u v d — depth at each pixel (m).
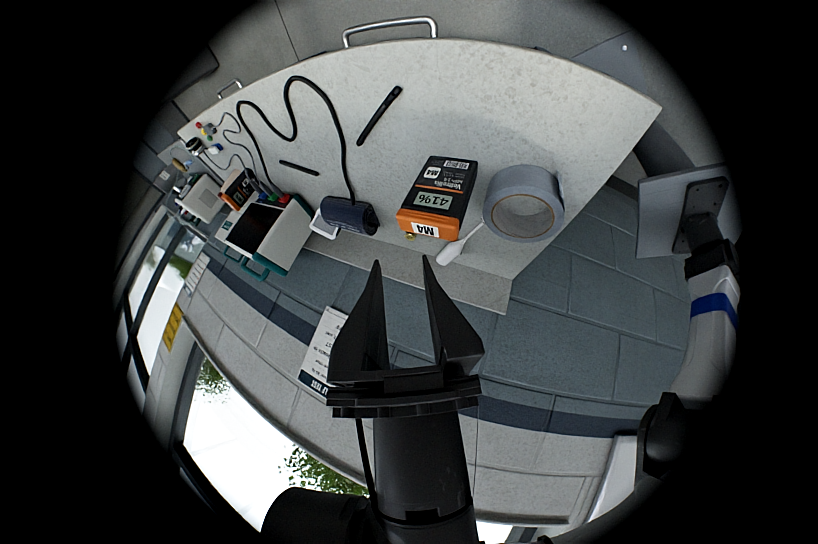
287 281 0.542
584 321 0.453
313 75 0.152
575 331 0.442
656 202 0.189
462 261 0.494
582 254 0.537
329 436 0.361
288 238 0.447
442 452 0.073
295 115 0.213
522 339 0.447
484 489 0.296
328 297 0.515
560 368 0.407
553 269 0.522
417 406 0.078
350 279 0.537
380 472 0.069
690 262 0.148
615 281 0.492
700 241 0.138
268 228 0.387
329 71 0.147
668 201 0.173
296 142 0.269
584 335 0.435
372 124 0.202
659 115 0.362
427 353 0.448
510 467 0.318
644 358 0.379
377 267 0.129
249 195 0.422
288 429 0.361
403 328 0.475
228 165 0.388
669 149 0.186
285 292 0.529
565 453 0.312
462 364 0.096
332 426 0.373
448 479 0.064
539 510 0.249
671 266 0.495
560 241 0.559
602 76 0.081
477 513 0.266
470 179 0.203
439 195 0.196
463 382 0.084
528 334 0.451
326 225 0.481
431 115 0.182
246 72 0.662
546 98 0.122
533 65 0.101
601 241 0.554
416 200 0.197
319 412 0.387
